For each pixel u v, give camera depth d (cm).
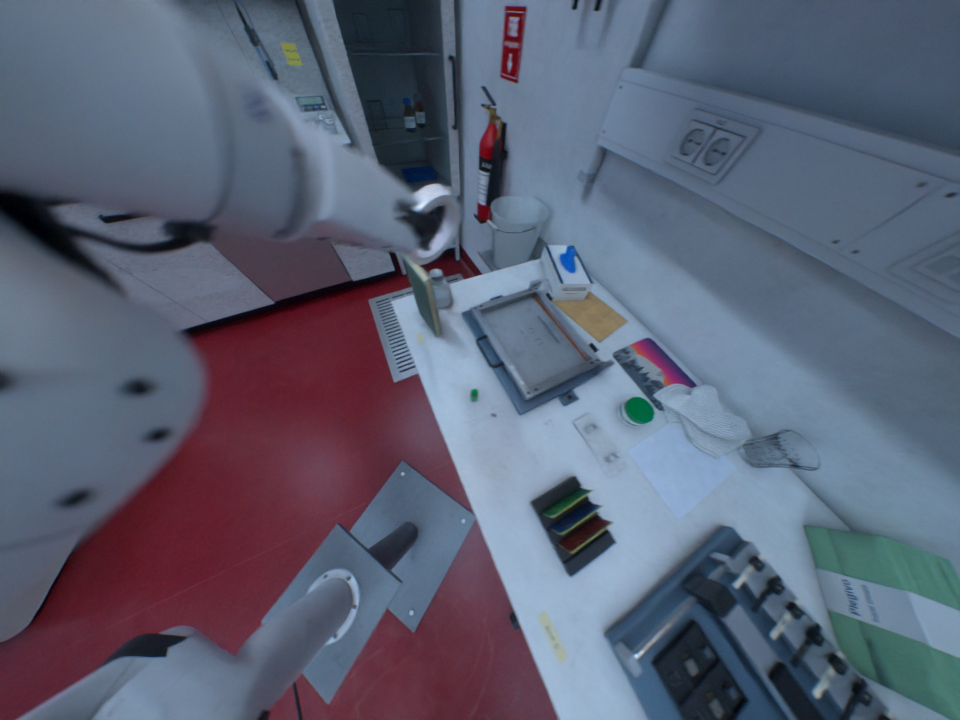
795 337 42.2
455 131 120.2
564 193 79.4
